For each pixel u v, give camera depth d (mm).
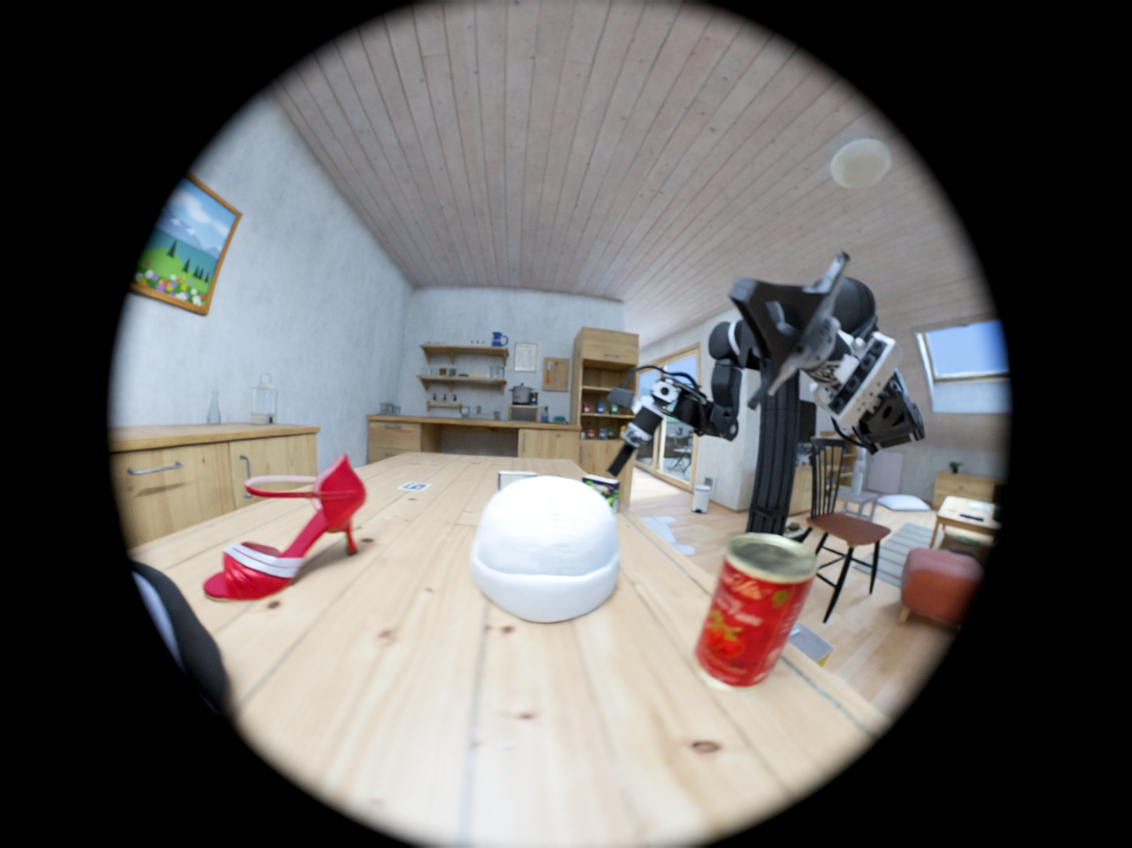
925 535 943
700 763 62
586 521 254
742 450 2380
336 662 109
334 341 1338
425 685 118
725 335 532
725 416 563
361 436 1787
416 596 218
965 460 1019
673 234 1537
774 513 388
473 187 1183
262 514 276
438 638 168
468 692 120
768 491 411
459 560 307
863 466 1493
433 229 1555
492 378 2327
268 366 818
